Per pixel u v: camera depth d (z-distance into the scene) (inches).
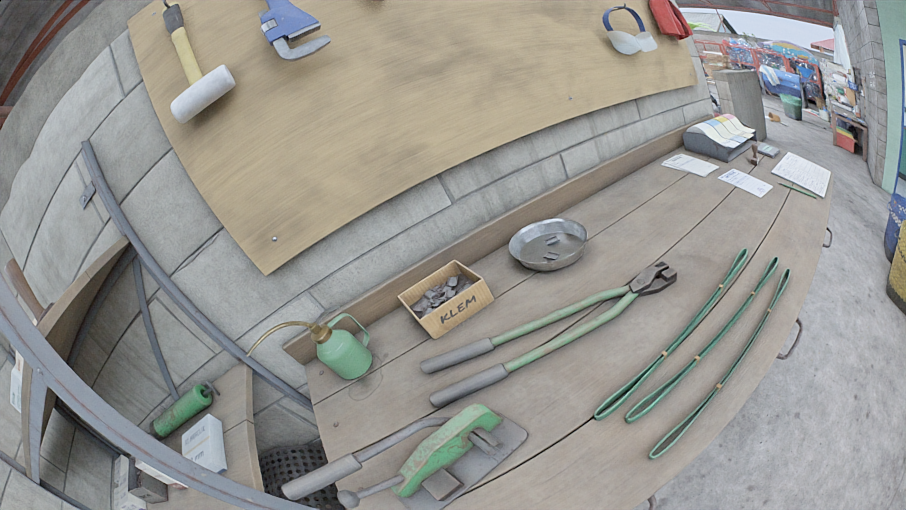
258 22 9.83
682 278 18.61
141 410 18.56
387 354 23.15
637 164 30.56
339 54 14.32
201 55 9.16
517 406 16.62
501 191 26.55
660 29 19.98
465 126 20.89
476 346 19.74
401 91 17.66
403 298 24.37
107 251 9.78
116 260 12.61
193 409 17.96
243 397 18.80
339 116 16.93
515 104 21.36
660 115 29.58
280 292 22.40
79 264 10.38
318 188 18.88
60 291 8.98
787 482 17.92
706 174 26.10
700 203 23.32
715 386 12.52
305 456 28.37
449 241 26.90
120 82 6.03
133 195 12.34
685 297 17.46
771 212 18.74
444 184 24.20
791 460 20.38
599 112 26.17
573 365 17.33
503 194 26.78
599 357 17.05
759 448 26.21
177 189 14.57
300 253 21.77
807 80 78.02
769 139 84.85
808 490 13.42
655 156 31.24
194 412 18.16
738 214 20.42
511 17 16.64
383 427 18.23
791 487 16.60
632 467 11.51
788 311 12.68
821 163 58.87
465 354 19.73
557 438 14.32
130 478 10.37
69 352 10.26
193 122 12.00
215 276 19.13
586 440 13.64
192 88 9.13
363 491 12.09
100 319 13.41
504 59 18.84
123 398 16.74
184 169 14.19
